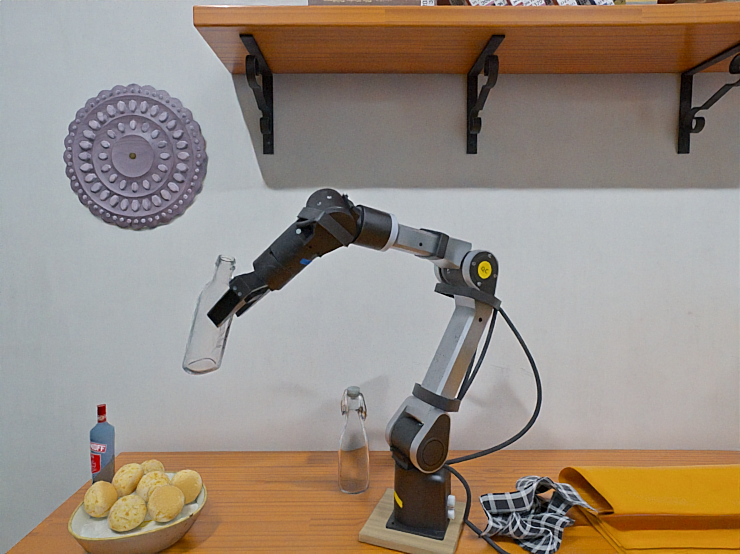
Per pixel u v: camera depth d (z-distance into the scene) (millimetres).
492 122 991
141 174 977
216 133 989
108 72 981
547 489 798
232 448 1025
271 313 1010
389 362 1017
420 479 709
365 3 778
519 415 1025
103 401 1018
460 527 726
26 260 1001
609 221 1004
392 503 786
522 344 752
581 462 963
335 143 992
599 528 739
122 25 977
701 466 844
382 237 666
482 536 692
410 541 686
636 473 810
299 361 1016
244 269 1005
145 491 740
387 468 940
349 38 811
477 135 993
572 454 999
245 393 1019
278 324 1011
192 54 980
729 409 1027
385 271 1007
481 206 1000
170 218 992
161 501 688
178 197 983
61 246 1000
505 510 715
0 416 1018
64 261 1002
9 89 982
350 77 985
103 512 702
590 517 766
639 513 708
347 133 991
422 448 690
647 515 746
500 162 996
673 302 1014
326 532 732
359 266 1006
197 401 1019
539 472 921
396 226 674
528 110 990
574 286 1011
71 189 994
